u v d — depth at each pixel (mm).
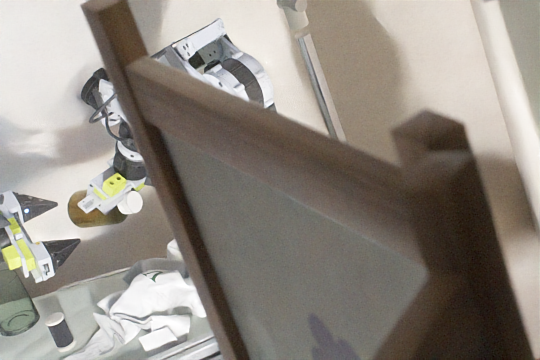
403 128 668
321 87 2525
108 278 2647
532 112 1491
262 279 959
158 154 996
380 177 724
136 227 2995
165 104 930
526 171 2368
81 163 2932
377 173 729
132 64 967
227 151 875
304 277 889
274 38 2821
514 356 657
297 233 863
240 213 932
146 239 3007
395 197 706
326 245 833
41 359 2473
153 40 2821
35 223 2990
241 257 973
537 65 1148
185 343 2285
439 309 610
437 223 621
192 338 2377
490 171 2945
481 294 632
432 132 656
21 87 2861
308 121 2896
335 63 2844
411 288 761
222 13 2798
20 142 2912
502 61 1951
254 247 941
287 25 2809
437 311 609
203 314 2411
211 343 2261
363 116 2892
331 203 777
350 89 2867
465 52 2835
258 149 830
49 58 2835
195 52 2131
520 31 1254
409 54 2836
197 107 882
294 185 810
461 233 619
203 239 1026
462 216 620
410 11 2799
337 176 753
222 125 861
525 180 2608
